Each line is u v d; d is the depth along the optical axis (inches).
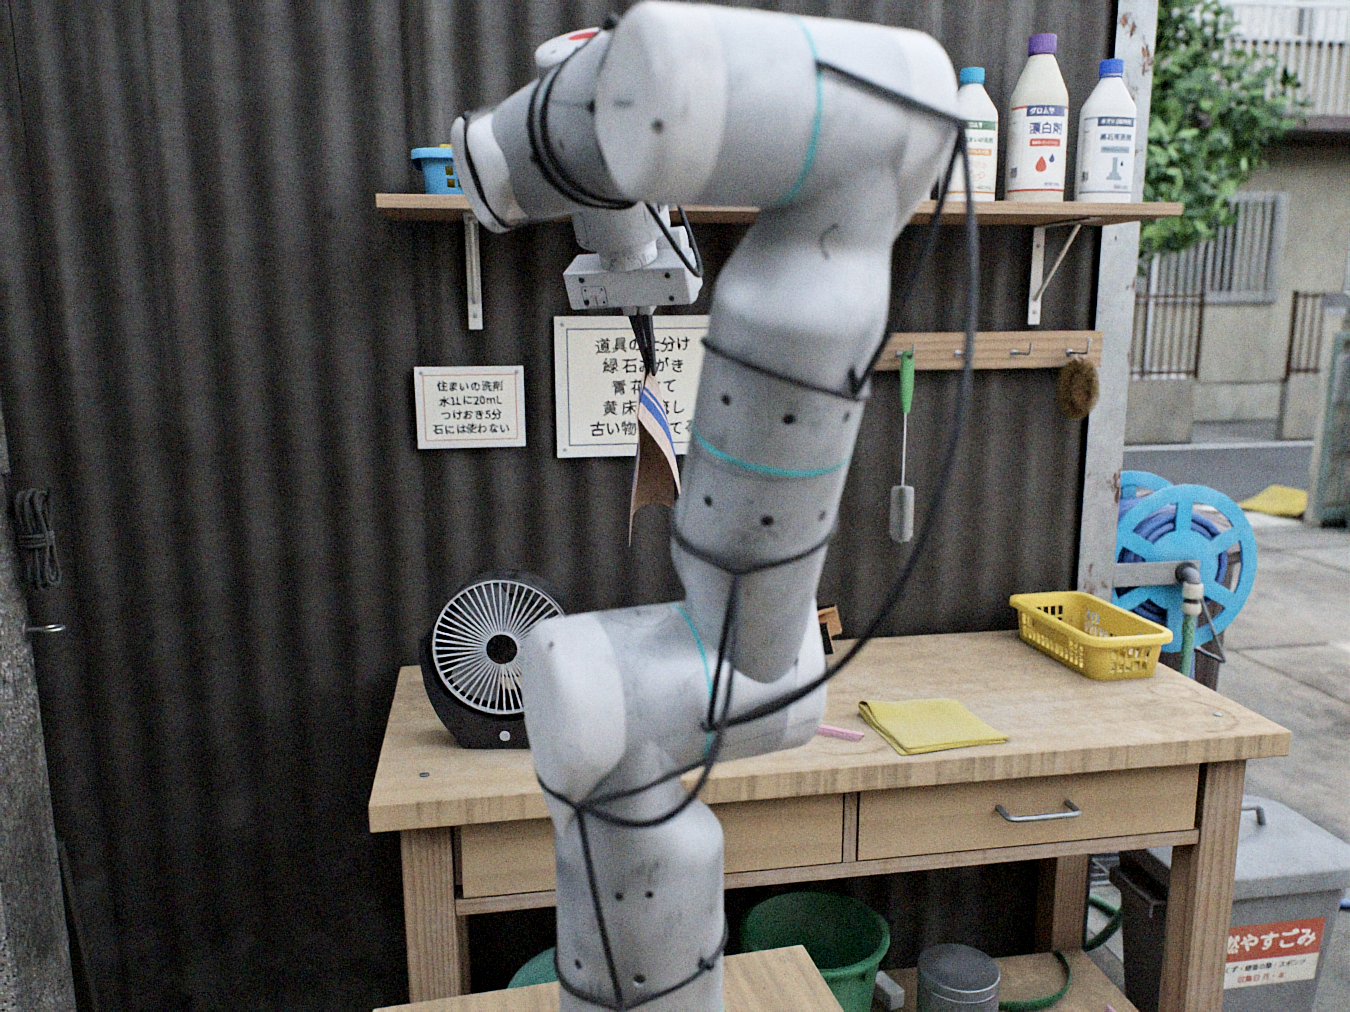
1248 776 118.88
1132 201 69.82
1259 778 118.37
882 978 70.02
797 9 64.58
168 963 69.17
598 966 29.24
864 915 66.75
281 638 66.52
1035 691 62.17
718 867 30.04
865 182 22.78
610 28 27.21
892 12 65.72
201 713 66.27
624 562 69.16
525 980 64.93
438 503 66.22
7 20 57.75
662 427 46.55
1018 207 60.47
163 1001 69.60
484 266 63.88
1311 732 131.05
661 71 20.36
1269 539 239.18
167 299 61.37
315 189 61.82
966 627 74.29
